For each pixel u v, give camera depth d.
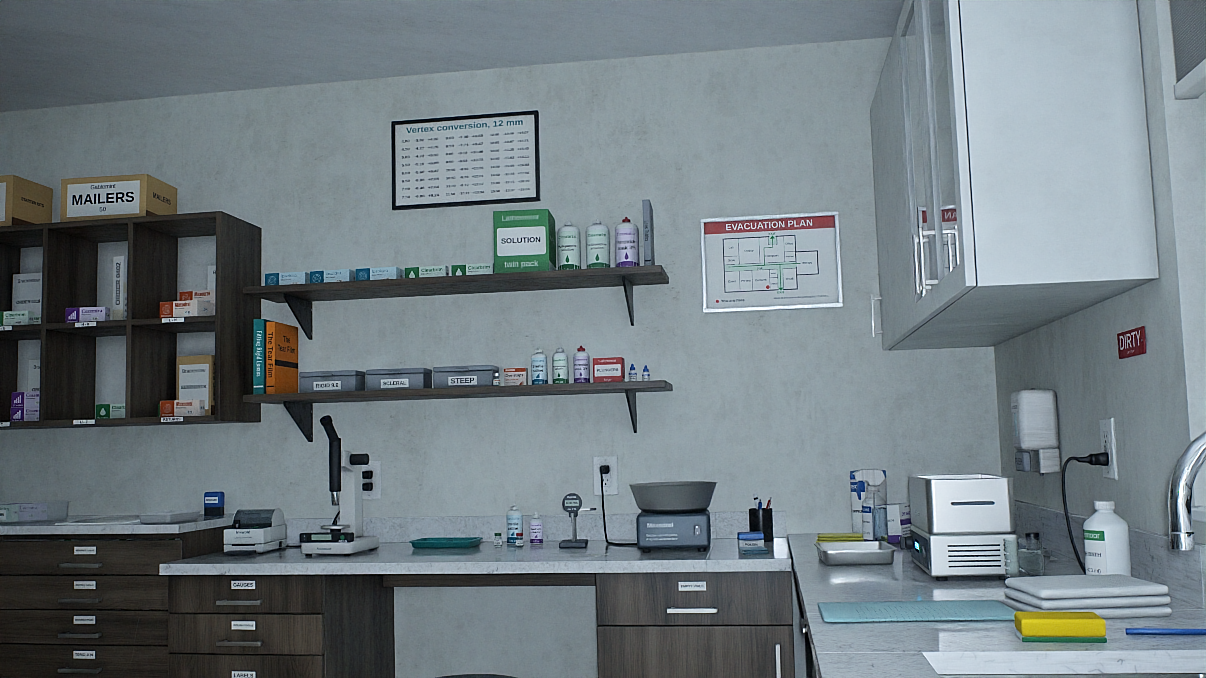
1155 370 1.854
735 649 2.646
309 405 3.435
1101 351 2.150
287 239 3.525
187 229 3.447
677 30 3.186
